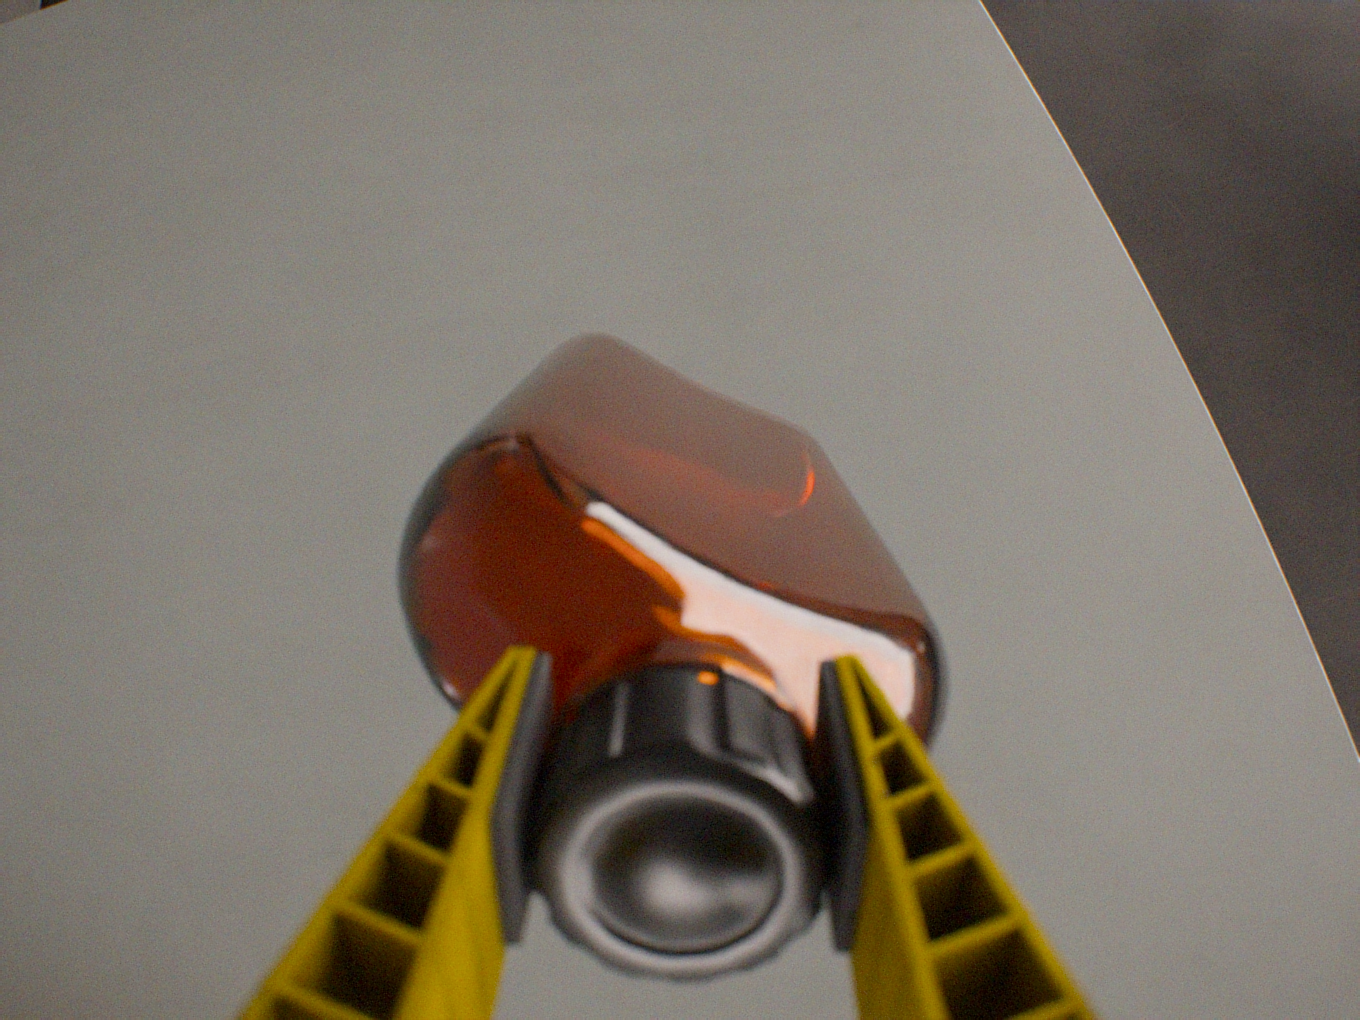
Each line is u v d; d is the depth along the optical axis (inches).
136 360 19.47
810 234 18.96
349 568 17.20
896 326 18.02
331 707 16.28
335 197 20.55
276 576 17.28
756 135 20.07
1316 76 60.78
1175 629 15.46
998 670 15.52
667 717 3.86
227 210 20.79
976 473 16.80
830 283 18.49
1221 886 13.90
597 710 4.13
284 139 21.45
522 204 19.91
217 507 17.93
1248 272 55.18
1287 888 13.76
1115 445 16.76
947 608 15.98
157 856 15.55
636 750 3.71
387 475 17.82
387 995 3.13
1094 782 14.70
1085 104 61.03
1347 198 56.71
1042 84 61.96
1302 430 51.07
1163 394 17.04
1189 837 14.23
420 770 3.80
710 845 3.74
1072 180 19.00
